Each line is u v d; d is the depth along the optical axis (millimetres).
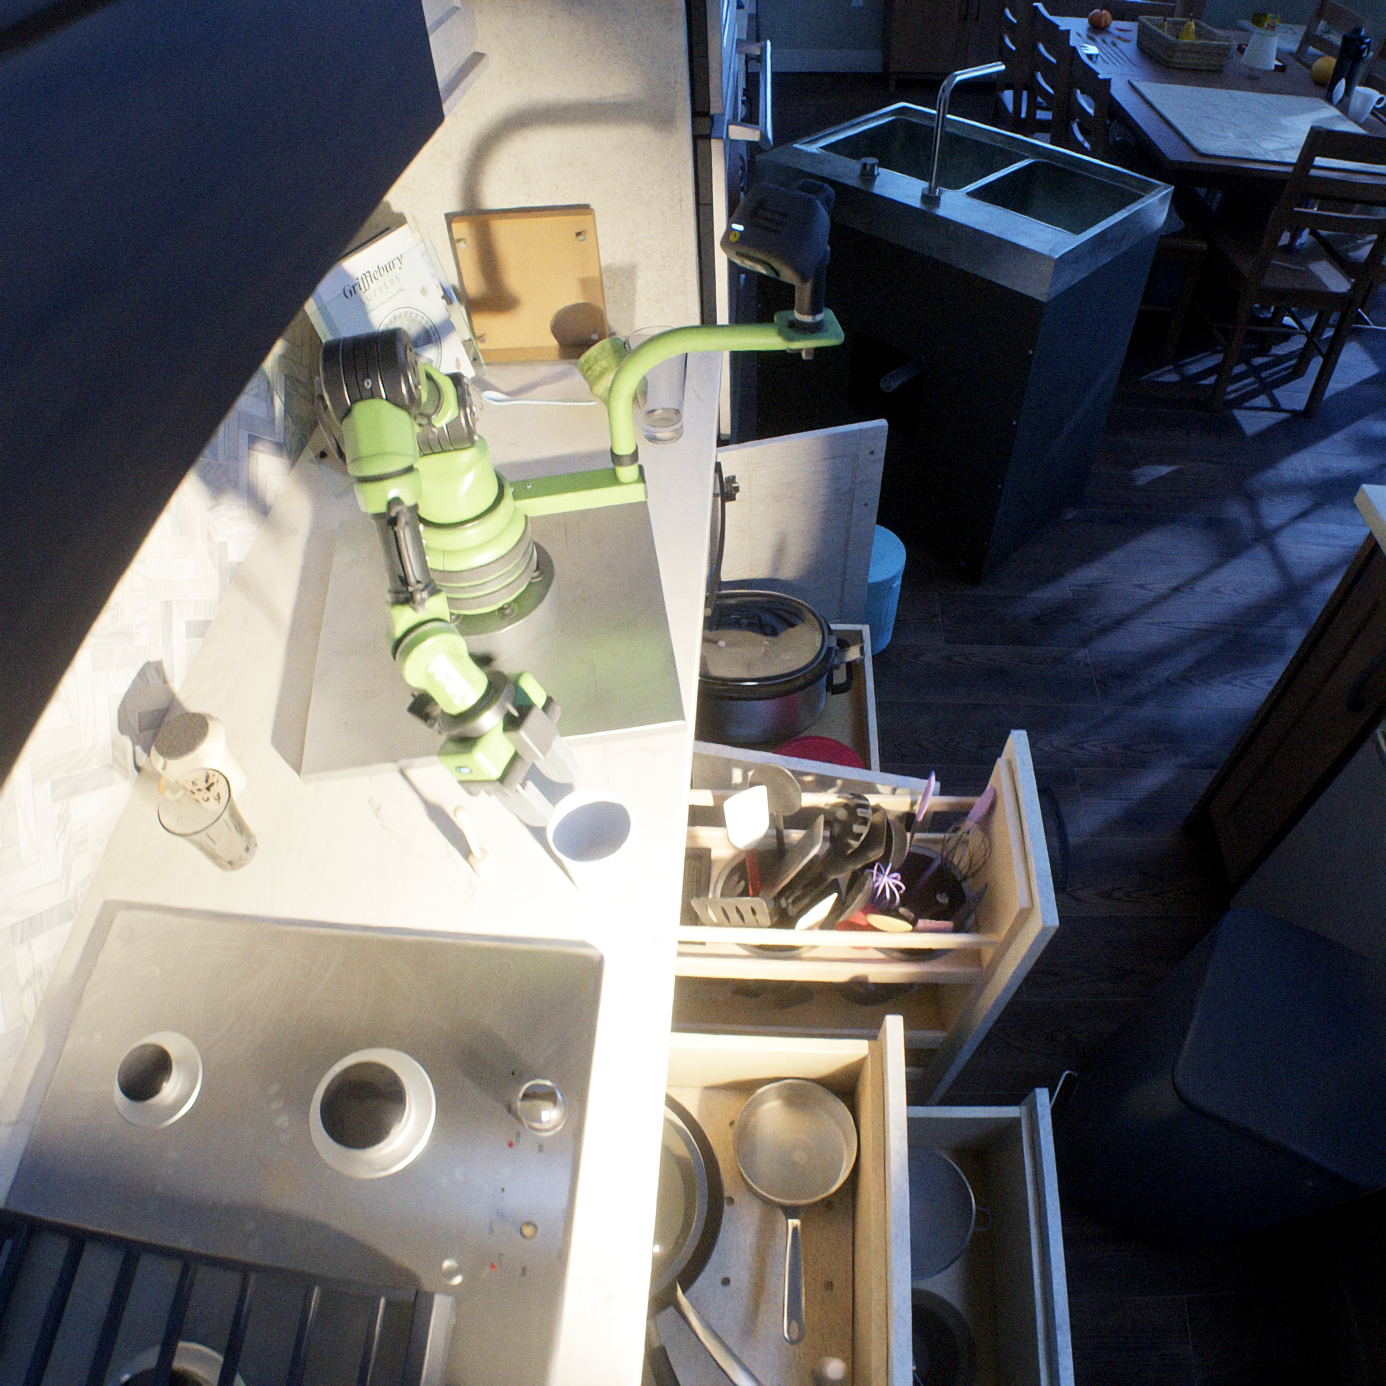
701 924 1146
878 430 1698
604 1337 649
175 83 195
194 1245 687
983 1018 1128
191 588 1104
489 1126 749
